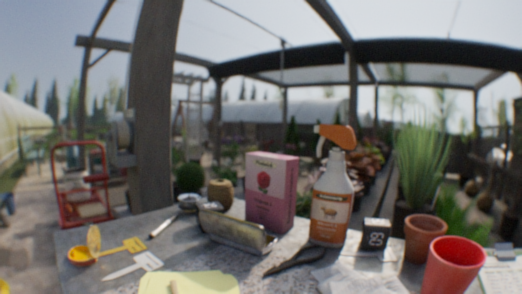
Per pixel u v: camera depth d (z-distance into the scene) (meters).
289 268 0.357
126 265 0.304
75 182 1.661
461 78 3.345
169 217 0.549
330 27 2.335
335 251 0.416
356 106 3.079
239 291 0.290
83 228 0.382
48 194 2.178
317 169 5.733
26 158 2.557
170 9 0.658
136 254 0.348
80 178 1.718
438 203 1.004
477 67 1.804
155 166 0.698
